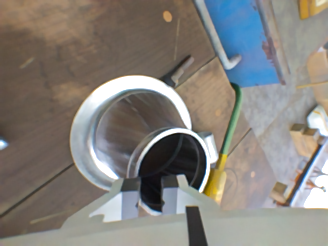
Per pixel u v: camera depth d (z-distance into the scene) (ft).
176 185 0.341
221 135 1.077
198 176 0.581
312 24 1.269
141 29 0.763
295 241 0.200
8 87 0.560
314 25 1.285
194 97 0.944
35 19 0.585
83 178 0.677
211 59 1.011
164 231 0.198
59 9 0.615
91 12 0.663
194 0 1.055
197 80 0.948
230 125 1.024
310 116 7.966
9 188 0.576
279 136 7.081
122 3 0.718
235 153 1.156
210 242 0.188
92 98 0.667
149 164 0.819
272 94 6.648
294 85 7.454
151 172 0.800
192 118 0.944
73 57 0.637
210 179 0.963
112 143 0.549
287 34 1.117
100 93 0.680
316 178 9.015
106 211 0.286
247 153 1.226
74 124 0.642
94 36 0.669
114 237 0.190
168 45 0.838
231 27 1.197
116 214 0.309
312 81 8.157
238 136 1.166
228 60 1.277
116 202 0.305
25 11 0.574
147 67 0.785
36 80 0.590
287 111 7.298
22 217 0.599
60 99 0.623
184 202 0.321
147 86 0.782
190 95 0.928
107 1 0.690
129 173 0.454
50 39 0.604
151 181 0.703
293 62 1.182
